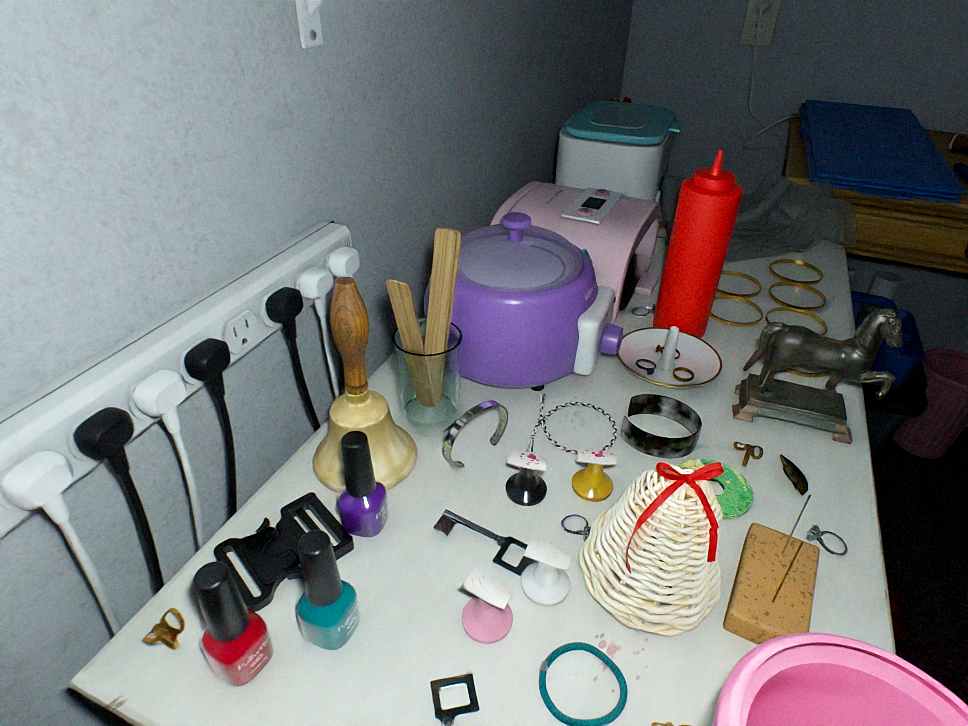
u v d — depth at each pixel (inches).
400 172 26.69
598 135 31.63
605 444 20.08
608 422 20.98
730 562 16.42
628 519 14.30
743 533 17.22
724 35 57.57
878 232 42.58
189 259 17.23
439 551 16.53
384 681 13.66
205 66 16.16
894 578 50.92
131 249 15.46
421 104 26.93
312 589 13.27
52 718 16.72
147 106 14.91
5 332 13.14
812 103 56.09
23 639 15.33
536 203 27.98
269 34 17.92
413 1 24.40
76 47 13.06
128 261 15.46
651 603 14.45
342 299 15.79
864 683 9.68
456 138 30.94
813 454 19.88
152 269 16.18
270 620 14.80
